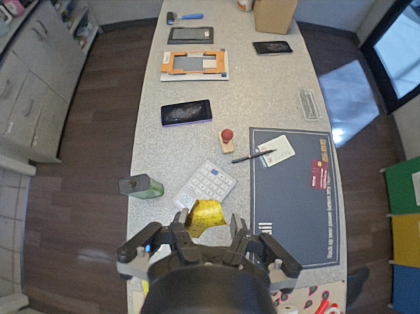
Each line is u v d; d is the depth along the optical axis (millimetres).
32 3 924
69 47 1440
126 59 1819
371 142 1541
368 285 1154
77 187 1417
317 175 517
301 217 483
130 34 1946
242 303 69
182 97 597
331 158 534
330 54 1869
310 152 539
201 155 540
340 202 496
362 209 1357
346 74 1784
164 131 562
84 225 1326
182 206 478
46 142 1284
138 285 431
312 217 483
